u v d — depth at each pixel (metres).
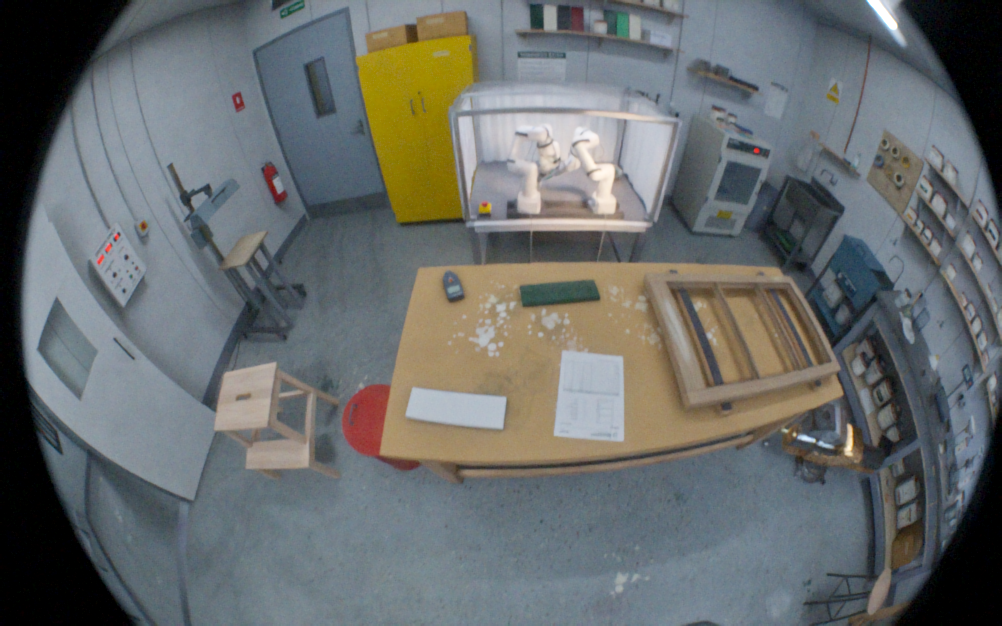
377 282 2.475
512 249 2.683
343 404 1.774
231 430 0.999
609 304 1.161
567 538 1.285
